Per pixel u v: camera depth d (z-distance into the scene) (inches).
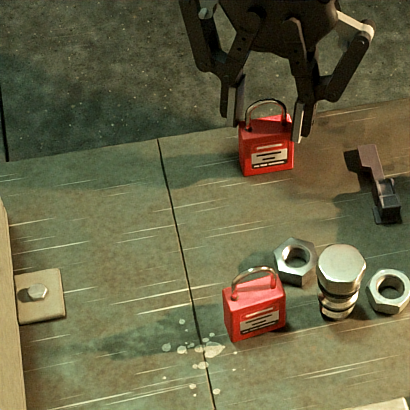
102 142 72.37
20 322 26.01
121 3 80.49
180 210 28.54
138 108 74.37
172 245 27.85
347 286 24.73
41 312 26.15
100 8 80.04
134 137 72.78
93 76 75.93
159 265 27.46
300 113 26.91
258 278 25.23
